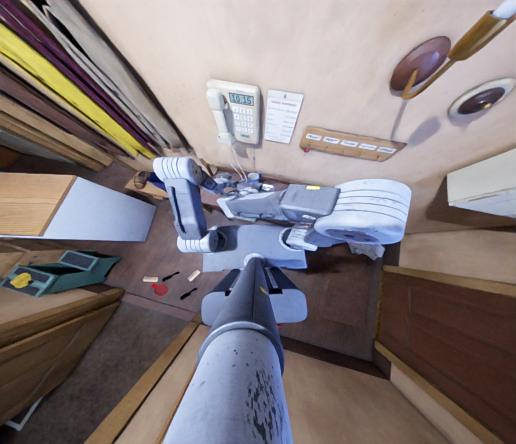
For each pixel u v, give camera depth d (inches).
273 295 10.67
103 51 15.19
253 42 12.97
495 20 6.79
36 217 32.39
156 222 63.81
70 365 44.47
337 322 51.29
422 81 12.52
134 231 55.22
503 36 9.73
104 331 50.08
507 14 6.67
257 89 16.20
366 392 35.57
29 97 25.09
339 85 14.55
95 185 41.12
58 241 60.73
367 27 10.70
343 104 16.16
